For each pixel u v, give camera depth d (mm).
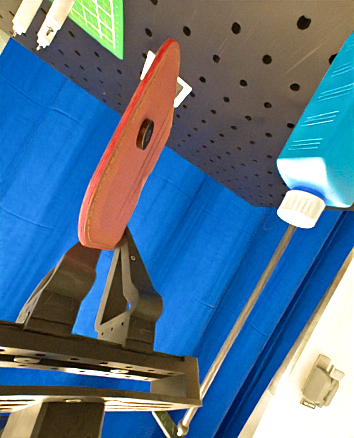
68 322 99
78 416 91
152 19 292
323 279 1260
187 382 127
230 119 401
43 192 780
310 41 220
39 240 834
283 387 1233
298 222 195
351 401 1398
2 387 70
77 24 386
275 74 270
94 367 120
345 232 1279
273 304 1107
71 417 89
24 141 838
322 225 1109
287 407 1261
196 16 257
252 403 1257
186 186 947
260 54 257
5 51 761
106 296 154
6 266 788
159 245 965
